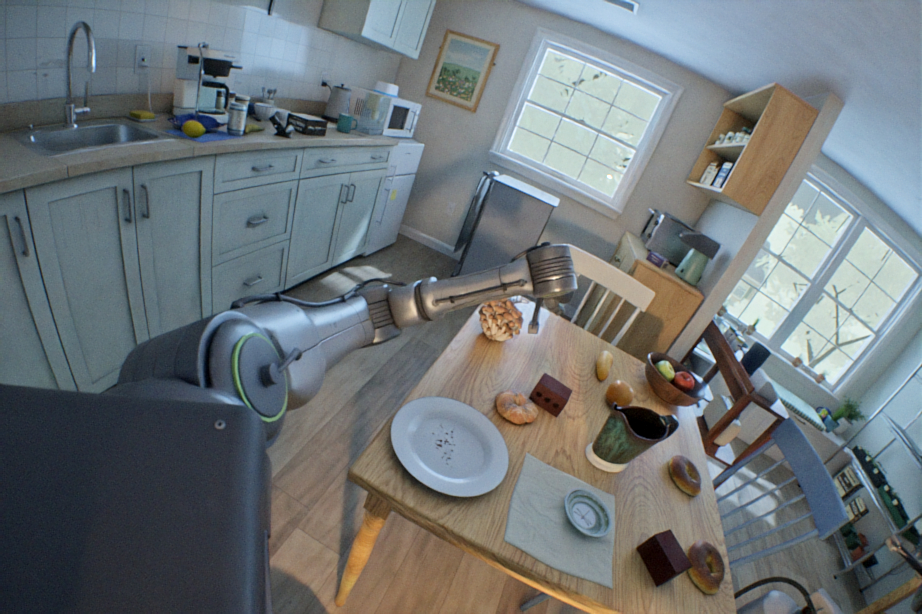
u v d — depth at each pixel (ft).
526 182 9.343
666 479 2.489
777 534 6.073
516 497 1.982
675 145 7.513
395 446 1.929
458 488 1.854
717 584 1.772
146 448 0.444
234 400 0.749
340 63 7.079
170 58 3.960
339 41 6.621
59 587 0.278
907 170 3.795
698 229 7.831
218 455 0.481
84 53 2.913
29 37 2.251
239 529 0.421
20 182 1.961
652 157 7.862
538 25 7.320
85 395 0.463
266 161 4.583
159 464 0.436
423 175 10.268
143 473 0.417
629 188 8.394
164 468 0.435
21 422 0.382
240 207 4.607
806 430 7.696
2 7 1.810
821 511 2.300
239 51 4.868
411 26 6.808
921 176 3.563
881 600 3.972
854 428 7.715
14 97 2.476
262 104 5.365
